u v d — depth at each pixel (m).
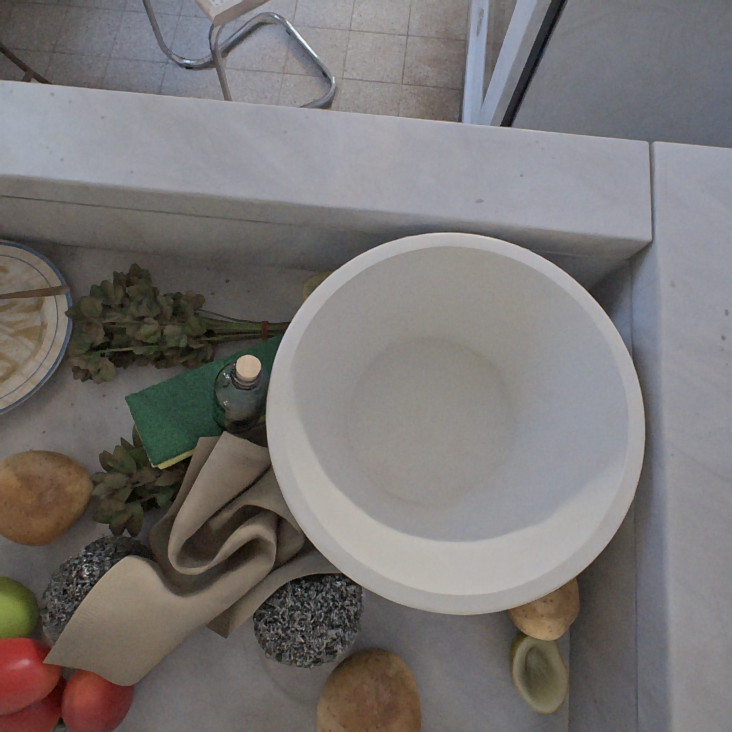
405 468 0.402
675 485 0.277
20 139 0.336
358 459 0.402
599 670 0.325
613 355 0.297
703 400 0.289
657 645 0.267
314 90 1.429
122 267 0.450
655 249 0.315
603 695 0.316
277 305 0.441
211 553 0.362
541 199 0.322
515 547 0.302
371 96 1.423
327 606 0.310
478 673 0.369
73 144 0.334
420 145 0.333
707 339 0.298
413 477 0.400
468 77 1.119
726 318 0.301
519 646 0.346
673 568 0.266
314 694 0.366
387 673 0.330
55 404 0.420
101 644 0.309
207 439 0.331
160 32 1.339
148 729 0.361
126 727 0.361
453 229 0.331
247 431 0.352
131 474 0.366
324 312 0.313
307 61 1.454
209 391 0.355
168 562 0.384
